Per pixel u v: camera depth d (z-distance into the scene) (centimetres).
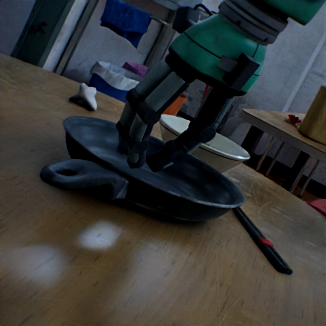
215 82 71.3
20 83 109.2
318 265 86.7
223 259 74.7
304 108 531.4
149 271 63.7
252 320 63.0
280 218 99.8
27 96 103.5
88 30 400.7
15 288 50.7
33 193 69.3
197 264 70.2
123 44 445.1
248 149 187.5
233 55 69.7
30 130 88.4
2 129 83.9
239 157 99.7
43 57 373.7
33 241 59.3
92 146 88.6
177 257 69.7
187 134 77.1
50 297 51.7
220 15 70.4
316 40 509.9
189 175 91.6
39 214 65.1
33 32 372.0
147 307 56.9
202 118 76.3
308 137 187.7
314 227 103.2
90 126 88.6
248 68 69.4
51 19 368.1
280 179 529.1
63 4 365.4
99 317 52.0
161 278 63.4
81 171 64.0
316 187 531.8
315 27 509.5
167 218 79.4
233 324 60.6
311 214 109.9
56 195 71.5
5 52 336.9
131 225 72.6
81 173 63.4
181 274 66.2
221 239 80.5
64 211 68.4
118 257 63.7
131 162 74.6
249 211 96.4
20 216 62.9
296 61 515.8
